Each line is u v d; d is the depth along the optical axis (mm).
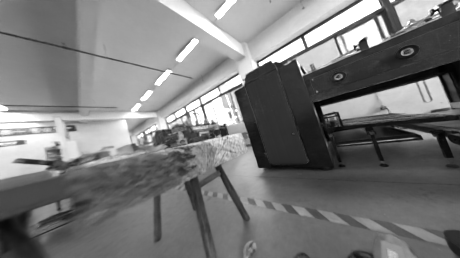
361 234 534
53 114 5136
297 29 3018
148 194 260
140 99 6013
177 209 1113
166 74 4406
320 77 1102
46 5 1966
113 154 7166
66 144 3027
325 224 622
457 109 1334
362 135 1391
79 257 791
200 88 5437
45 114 4993
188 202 1199
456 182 695
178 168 321
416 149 1205
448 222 503
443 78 1491
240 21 3043
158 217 792
